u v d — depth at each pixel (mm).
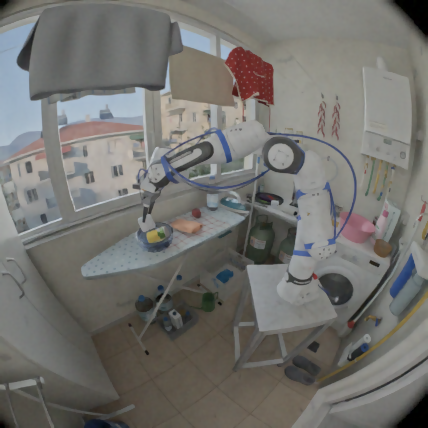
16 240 504
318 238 449
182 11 623
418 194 494
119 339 1096
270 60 1234
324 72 917
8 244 415
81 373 467
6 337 173
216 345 1105
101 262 760
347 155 1094
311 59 933
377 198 937
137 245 901
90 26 205
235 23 863
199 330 1237
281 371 828
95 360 757
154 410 598
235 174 1652
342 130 1048
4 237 394
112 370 831
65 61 226
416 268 284
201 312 1405
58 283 803
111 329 1170
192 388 781
